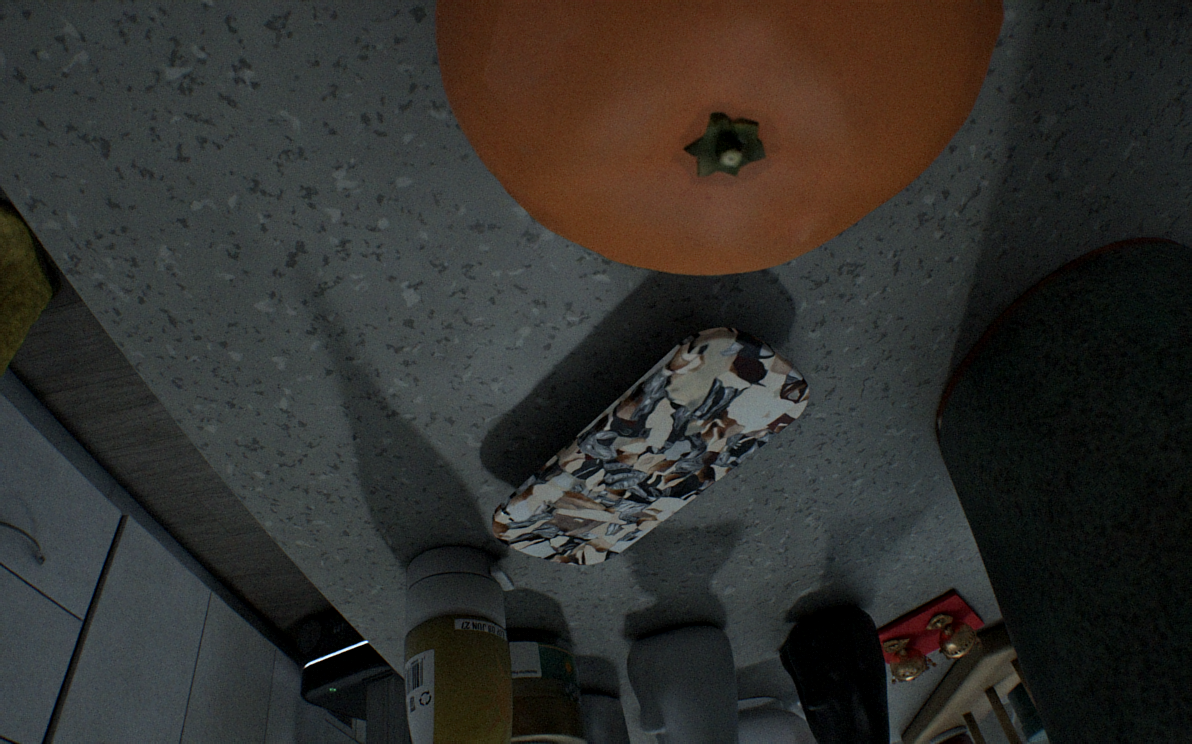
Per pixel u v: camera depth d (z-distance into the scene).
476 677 0.159
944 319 0.162
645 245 0.082
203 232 0.111
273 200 0.110
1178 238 0.159
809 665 0.257
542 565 0.204
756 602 0.253
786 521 0.213
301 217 0.113
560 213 0.079
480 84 0.067
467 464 0.166
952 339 0.168
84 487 1.202
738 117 0.067
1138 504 0.114
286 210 0.112
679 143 0.069
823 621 0.267
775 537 0.219
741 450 0.157
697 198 0.075
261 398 0.139
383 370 0.140
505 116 0.068
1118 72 0.121
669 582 0.227
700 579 0.229
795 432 0.181
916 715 0.473
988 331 0.167
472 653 0.164
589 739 0.265
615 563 0.211
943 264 0.149
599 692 0.289
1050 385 0.143
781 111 0.065
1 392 1.099
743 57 0.061
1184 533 0.105
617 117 0.064
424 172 0.113
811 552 0.233
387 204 0.115
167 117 0.096
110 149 0.097
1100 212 0.147
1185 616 0.099
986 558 0.163
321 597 1.858
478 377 0.147
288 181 0.108
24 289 0.944
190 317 0.122
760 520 0.210
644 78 0.061
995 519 0.154
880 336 0.162
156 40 0.088
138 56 0.089
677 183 0.074
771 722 0.318
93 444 1.304
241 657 1.625
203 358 0.129
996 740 2.271
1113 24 0.113
